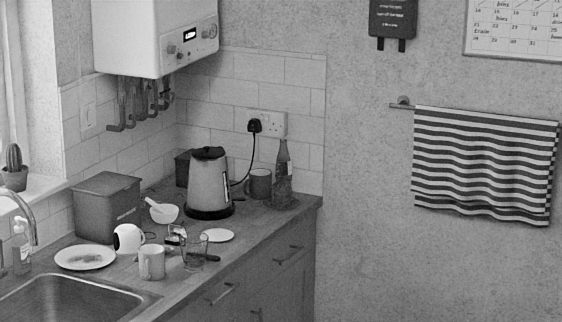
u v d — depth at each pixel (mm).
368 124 3642
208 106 4006
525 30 3215
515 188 3333
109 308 3302
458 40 3358
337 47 3617
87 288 3336
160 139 4062
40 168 3695
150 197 3951
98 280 3330
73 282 3365
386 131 3611
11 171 3531
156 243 3564
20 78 3587
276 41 3750
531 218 3360
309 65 3693
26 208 3067
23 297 3344
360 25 3540
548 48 3192
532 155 3256
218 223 3681
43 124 3616
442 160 3442
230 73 3899
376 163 3673
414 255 3702
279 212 3731
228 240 3544
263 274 3628
